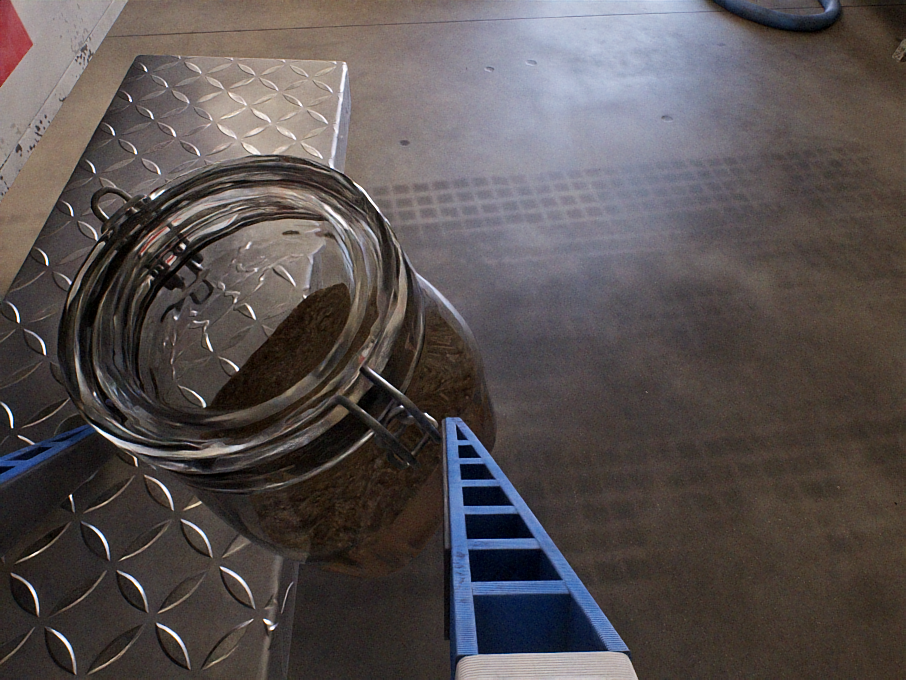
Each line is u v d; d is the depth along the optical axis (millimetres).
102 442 157
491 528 110
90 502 358
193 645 317
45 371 410
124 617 322
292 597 374
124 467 373
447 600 100
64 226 494
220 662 313
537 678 68
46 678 303
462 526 104
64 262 471
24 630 315
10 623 317
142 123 585
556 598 85
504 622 85
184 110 602
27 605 322
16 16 465
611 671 69
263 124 597
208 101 614
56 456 138
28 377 407
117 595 329
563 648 87
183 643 317
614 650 72
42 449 143
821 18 2058
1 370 409
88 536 346
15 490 124
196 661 312
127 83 624
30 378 406
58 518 351
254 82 641
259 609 329
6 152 455
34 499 130
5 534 122
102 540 346
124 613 323
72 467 144
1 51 448
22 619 318
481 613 85
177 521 355
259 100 622
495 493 123
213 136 580
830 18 2074
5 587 327
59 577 332
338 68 669
